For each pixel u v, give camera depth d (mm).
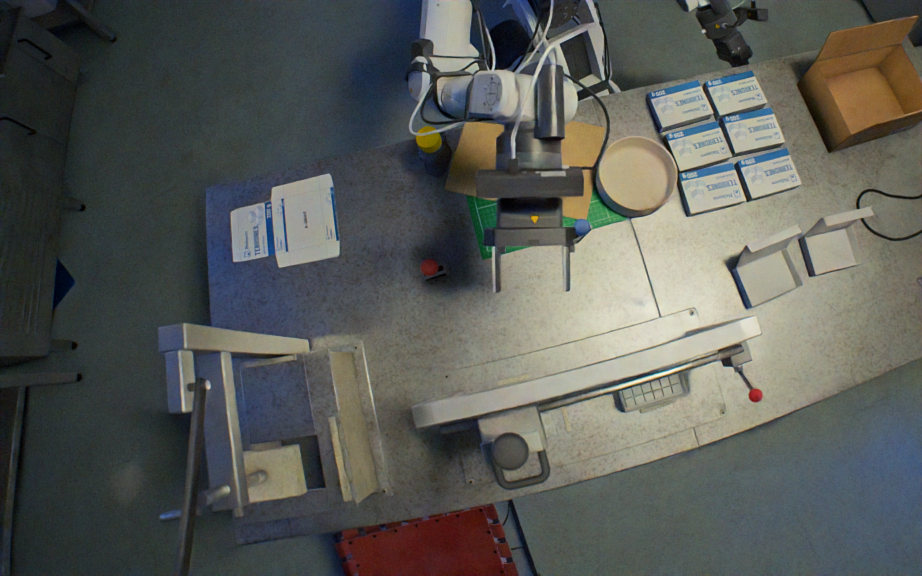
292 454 688
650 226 1051
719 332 686
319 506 727
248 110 2111
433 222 1056
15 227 1531
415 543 1148
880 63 1186
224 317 972
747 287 998
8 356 1401
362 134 2063
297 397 796
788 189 1063
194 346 588
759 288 997
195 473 496
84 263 1836
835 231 1039
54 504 1486
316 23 2282
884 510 1490
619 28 2255
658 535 1493
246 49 2235
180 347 570
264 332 963
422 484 858
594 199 1070
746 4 2314
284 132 2069
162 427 1602
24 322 1480
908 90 1114
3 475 1319
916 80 1081
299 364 818
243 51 2231
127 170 2001
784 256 1017
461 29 908
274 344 809
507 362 942
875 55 1129
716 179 1057
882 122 925
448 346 960
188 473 491
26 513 1472
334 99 2127
